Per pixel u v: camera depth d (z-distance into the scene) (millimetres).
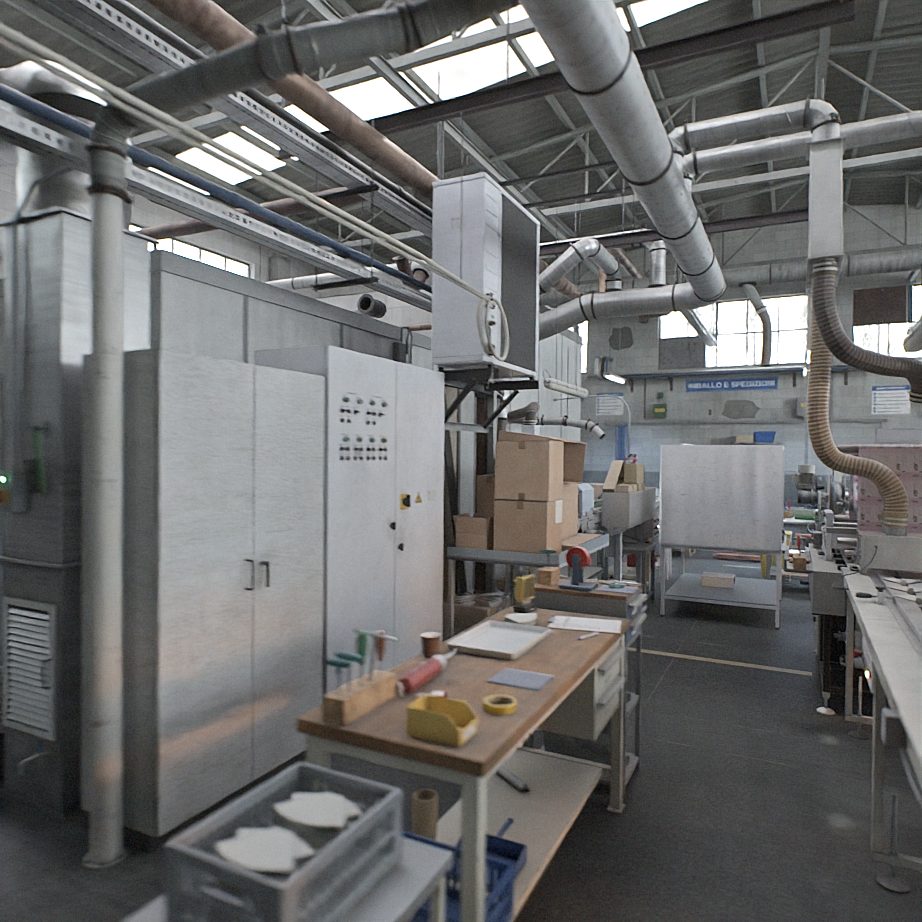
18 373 3009
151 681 2634
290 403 3273
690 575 7719
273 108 3658
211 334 3999
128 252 3151
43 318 2923
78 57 7103
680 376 14178
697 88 8542
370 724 1831
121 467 2619
